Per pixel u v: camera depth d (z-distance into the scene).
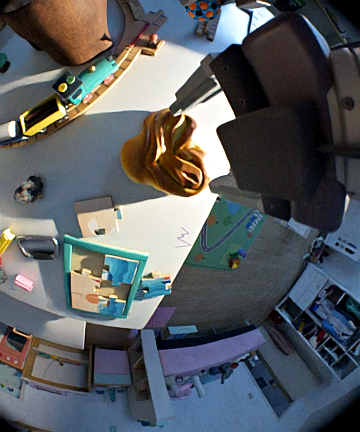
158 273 0.312
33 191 0.181
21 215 0.200
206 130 0.238
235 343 1.416
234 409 0.839
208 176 0.221
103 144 0.207
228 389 1.227
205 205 0.289
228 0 0.062
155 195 0.258
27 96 0.133
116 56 0.147
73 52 0.106
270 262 1.454
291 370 1.246
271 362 1.699
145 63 0.170
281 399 1.379
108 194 0.237
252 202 0.103
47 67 0.123
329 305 1.351
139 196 0.251
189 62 0.182
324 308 1.387
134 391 0.849
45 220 0.219
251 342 1.456
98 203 0.230
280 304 2.129
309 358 1.179
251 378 1.419
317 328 1.249
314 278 1.734
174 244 0.303
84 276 0.265
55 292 0.274
